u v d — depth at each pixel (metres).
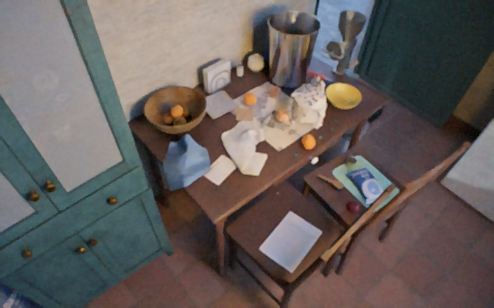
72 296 1.538
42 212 1.065
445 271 1.704
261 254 1.407
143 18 1.242
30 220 1.054
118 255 1.550
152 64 1.418
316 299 1.694
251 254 1.411
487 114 2.100
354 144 1.760
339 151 2.058
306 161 1.404
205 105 1.395
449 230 1.847
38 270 1.256
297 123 1.441
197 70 1.603
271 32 1.397
